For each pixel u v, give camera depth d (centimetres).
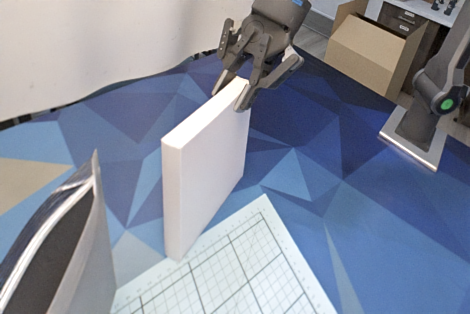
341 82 73.9
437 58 54.4
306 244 37.2
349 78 76.5
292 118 57.8
